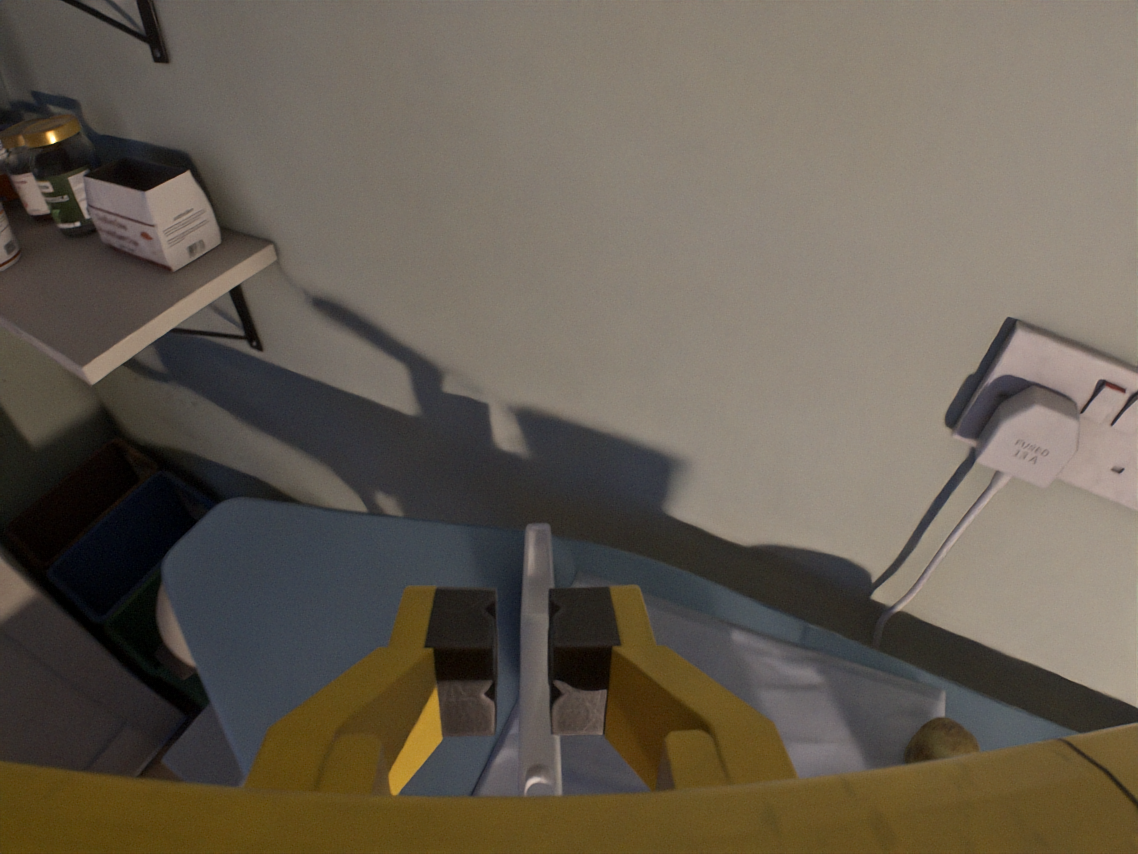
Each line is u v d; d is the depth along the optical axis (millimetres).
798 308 368
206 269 536
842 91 277
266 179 518
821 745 400
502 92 364
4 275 536
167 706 1050
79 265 545
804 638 458
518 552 505
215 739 423
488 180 413
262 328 689
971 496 390
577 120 355
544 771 282
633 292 419
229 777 405
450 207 444
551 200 401
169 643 778
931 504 411
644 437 507
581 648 84
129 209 501
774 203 333
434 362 574
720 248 367
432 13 346
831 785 53
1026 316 301
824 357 381
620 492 568
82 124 603
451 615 89
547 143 374
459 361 556
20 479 1156
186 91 490
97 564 1142
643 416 492
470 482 683
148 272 533
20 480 1157
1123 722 445
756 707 419
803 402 410
